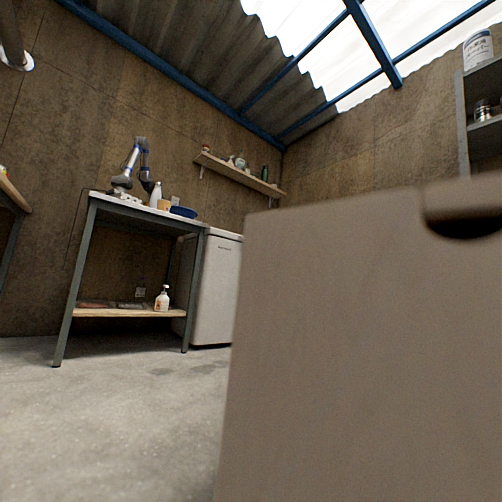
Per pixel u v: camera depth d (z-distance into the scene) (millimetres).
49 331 1389
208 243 1507
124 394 821
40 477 469
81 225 1526
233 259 1617
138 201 1237
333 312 273
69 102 1529
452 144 1496
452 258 211
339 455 240
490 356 184
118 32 1699
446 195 224
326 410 257
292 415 281
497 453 173
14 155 1343
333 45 1659
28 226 1361
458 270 207
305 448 264
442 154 1531
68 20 1556
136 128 1793
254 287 361
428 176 1572
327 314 277
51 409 692
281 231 348
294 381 288
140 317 1720
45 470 487
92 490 454
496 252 194
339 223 290
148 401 793
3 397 726
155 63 1878
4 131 1323
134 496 451
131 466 520
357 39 1655
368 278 255
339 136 2247
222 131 2330
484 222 241
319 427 258
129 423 667
